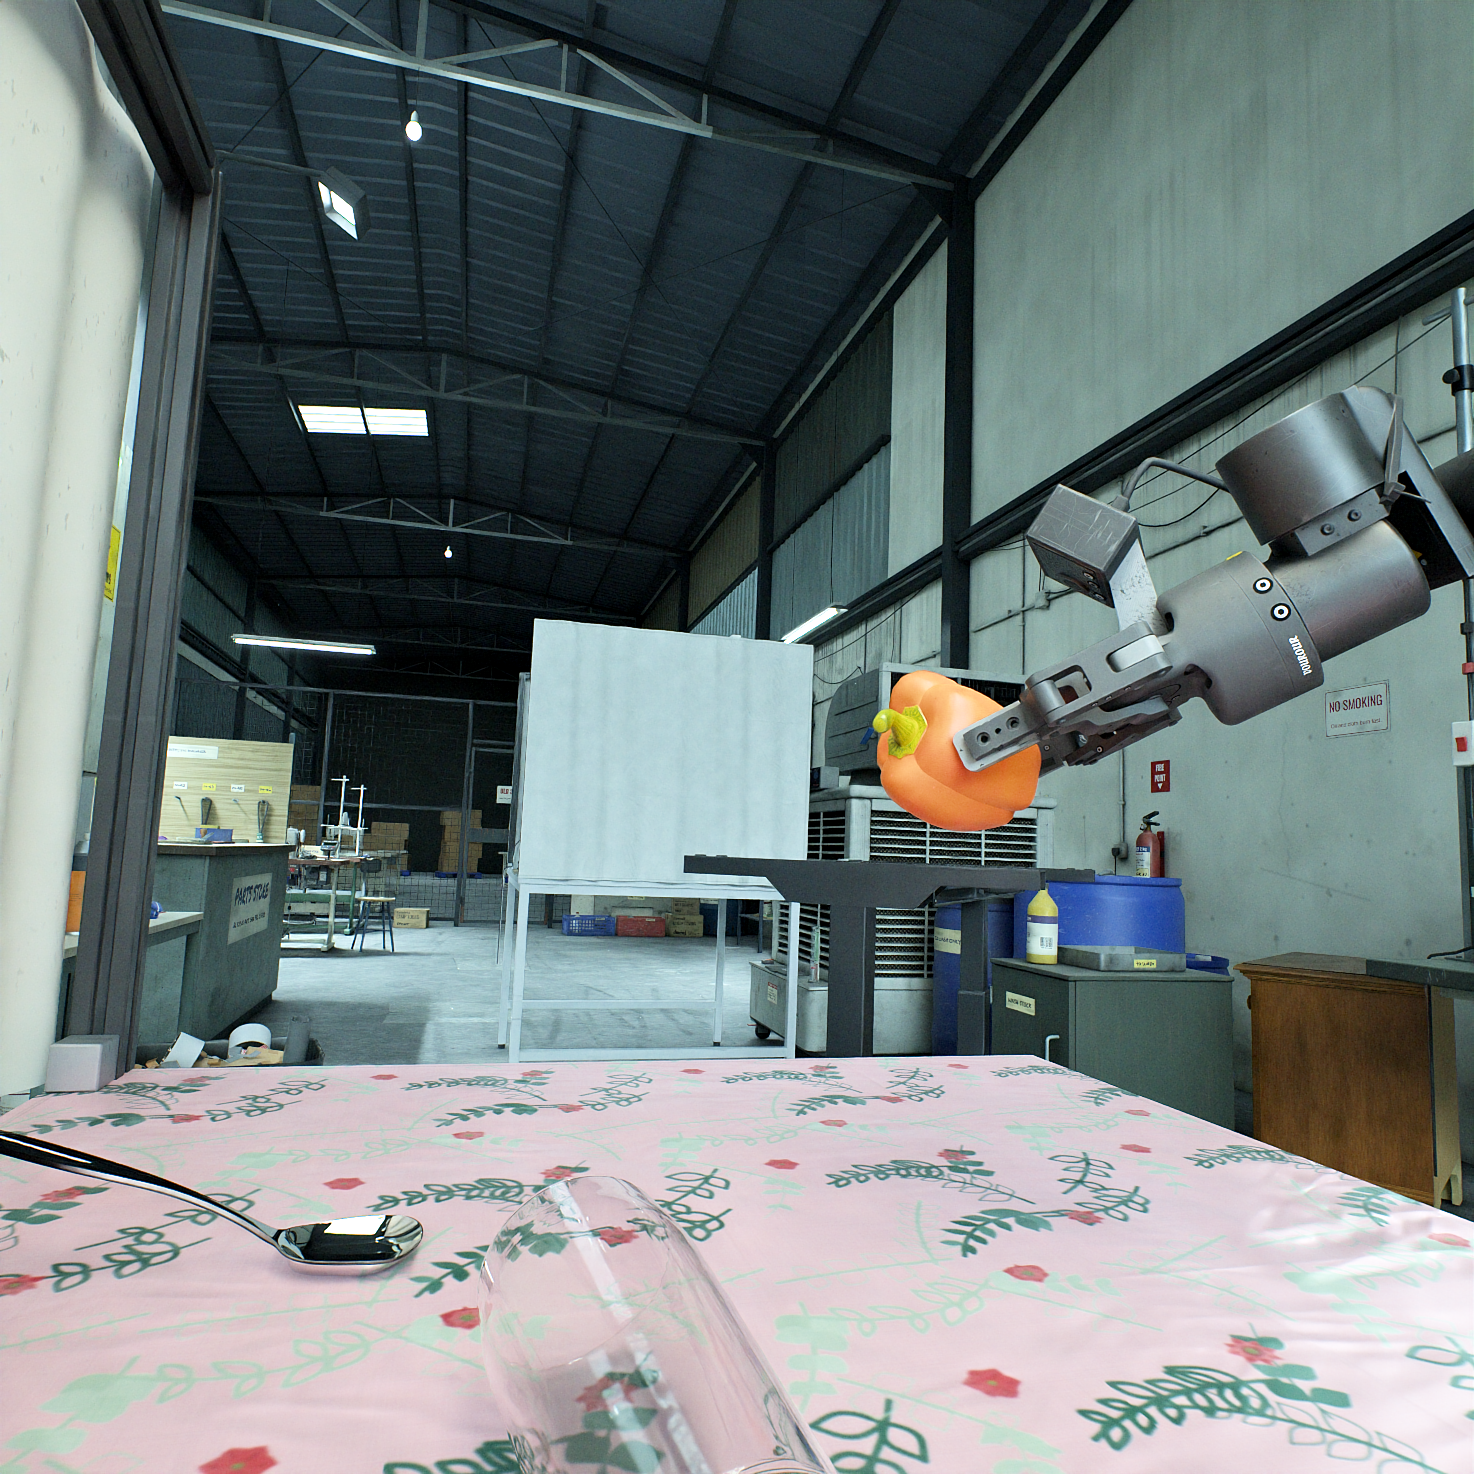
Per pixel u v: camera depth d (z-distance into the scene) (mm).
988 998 2487
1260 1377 393
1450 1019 2921
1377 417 453
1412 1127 2548
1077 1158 677
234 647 19055
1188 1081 2653
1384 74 3965
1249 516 472
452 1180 583
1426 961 2150
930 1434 345
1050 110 6450
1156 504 5152
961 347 7268
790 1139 695
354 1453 321
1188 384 4974
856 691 4783
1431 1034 2215
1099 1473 326
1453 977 1982
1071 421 5971
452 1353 386
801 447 11226
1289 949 4131
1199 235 4969
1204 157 4972
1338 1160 2647
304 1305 421
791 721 3869
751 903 11585
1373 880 3769
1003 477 6725
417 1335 399
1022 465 6493
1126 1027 2619
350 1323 407
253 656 20633
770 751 3817
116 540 2253
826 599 10044
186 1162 596
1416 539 464
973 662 6962
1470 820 1861
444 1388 361
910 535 8156
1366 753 3836
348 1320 409
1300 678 454
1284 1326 438
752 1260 486
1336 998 2691
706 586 15601
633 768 3689
